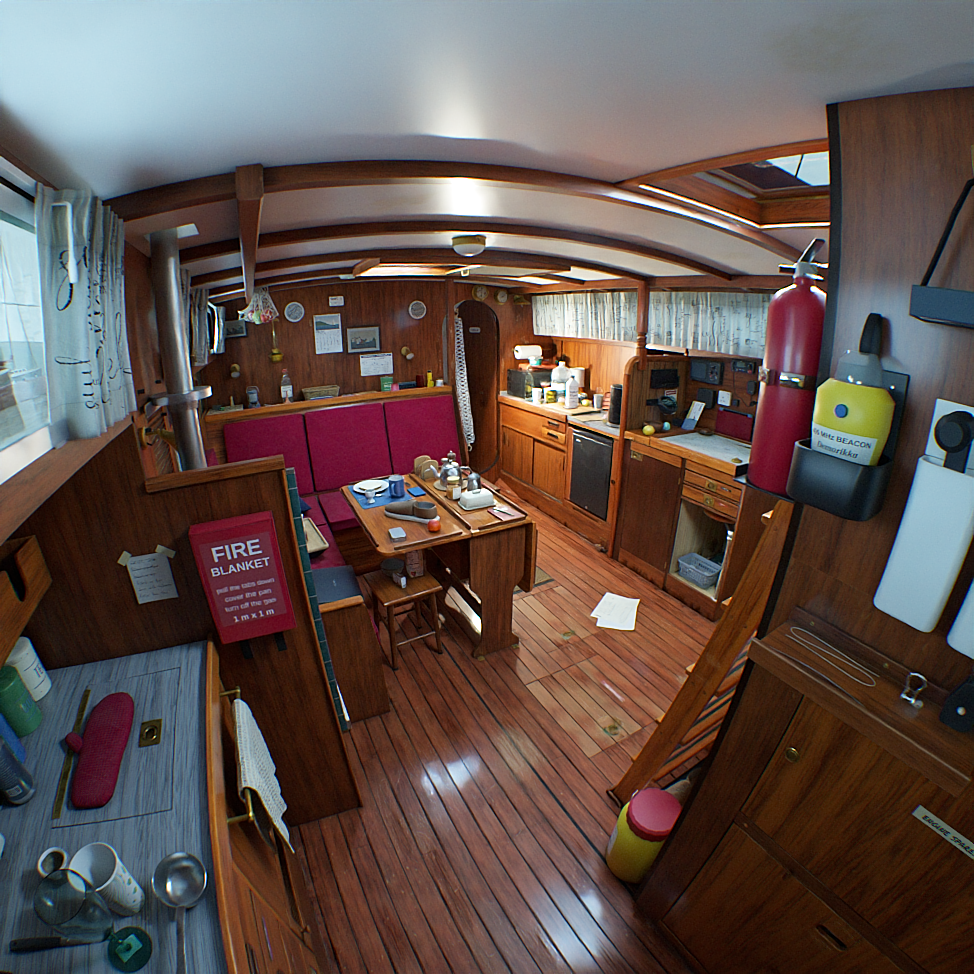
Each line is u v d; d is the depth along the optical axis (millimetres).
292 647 1141
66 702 762
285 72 354
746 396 2578
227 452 2943
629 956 922
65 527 793
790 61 317
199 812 593
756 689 695
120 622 908
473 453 4765
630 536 2970
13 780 496
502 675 2140
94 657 896
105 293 518
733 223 1134
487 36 340
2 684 624
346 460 3295
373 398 3403
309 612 1123
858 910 465
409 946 989
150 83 291
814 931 538
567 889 1155
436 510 2036
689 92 445
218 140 477
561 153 736
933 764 323
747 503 2173
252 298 2338
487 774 1609
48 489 414
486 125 593
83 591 847
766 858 667
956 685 383
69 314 439
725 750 767
